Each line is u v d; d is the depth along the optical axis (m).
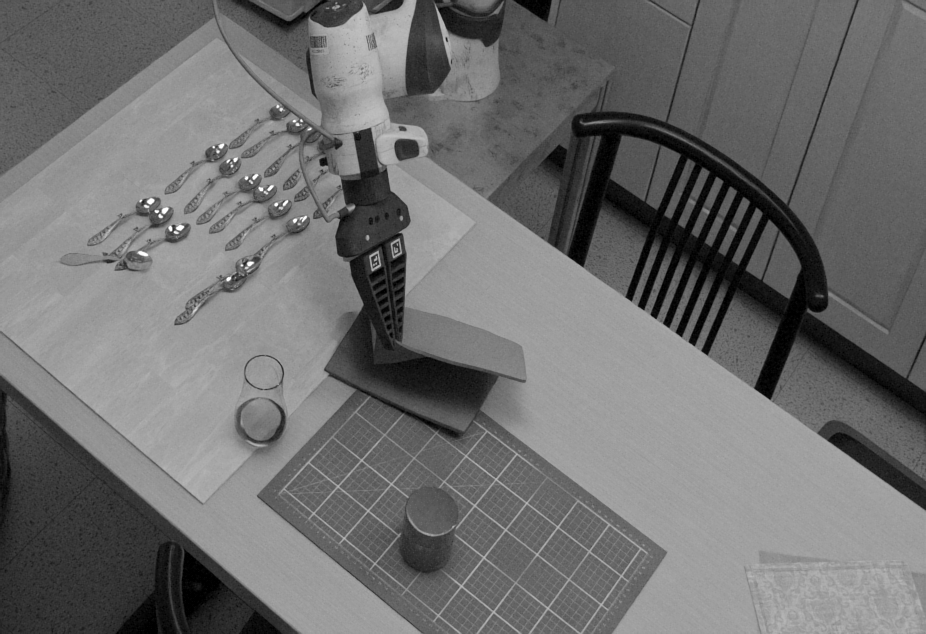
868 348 3.166
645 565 2.015
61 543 2.762
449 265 2.291
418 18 2.003
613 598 1.976
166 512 1.950
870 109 2.901
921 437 3.250
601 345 2.242
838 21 2.853
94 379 2.055
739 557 2.050
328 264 2.249
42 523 2.781
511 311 2.254
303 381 2.110
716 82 3.084
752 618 1.994
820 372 3.318
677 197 3.281
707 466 2.136
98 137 2.333
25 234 2.191
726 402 2.213
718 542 2.060
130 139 2.341
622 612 1.965
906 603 2.044
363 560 1.951
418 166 2.409
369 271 1.999
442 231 2.327
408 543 1.936
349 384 2.124
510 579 1.969
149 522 2.820
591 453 2.118
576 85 2.722
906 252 3.002
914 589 2.060
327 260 2.254
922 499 2.458
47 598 2.690
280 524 1.967
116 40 3.606
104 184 2.275
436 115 2.615
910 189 2.930
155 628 2.639
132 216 2.245
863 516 2.126
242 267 2.205
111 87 3.506
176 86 2.429
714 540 2.061
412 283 2.253
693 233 3.301
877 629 2.011
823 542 2.087
